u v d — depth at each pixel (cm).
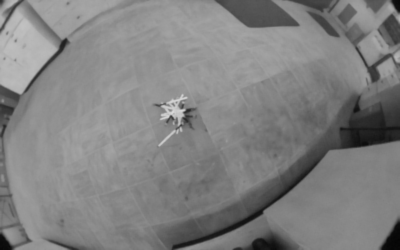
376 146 14.8
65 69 68.2
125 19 79.8
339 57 82.4
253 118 60.7
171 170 54.3
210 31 74.5
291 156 56.1
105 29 77.6
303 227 19.6
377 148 13.7
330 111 63.3
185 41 71.5
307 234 16.1
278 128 59.5
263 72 67.4
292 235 19.6
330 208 17.8
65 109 59.8
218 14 80.5
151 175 53.4
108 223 44.6
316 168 42.9
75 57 70.8
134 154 55.4
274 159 55.8
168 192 51.7
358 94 71.3
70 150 53.7
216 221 48.3
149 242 43.5
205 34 73.5
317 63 73.8
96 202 47.5
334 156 38.4
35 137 52.9
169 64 67.1
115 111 60.2
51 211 38.4
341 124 61.1
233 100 62.6
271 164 55.2
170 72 65.8
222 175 54.1
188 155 56.1
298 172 53.8
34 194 38.2
